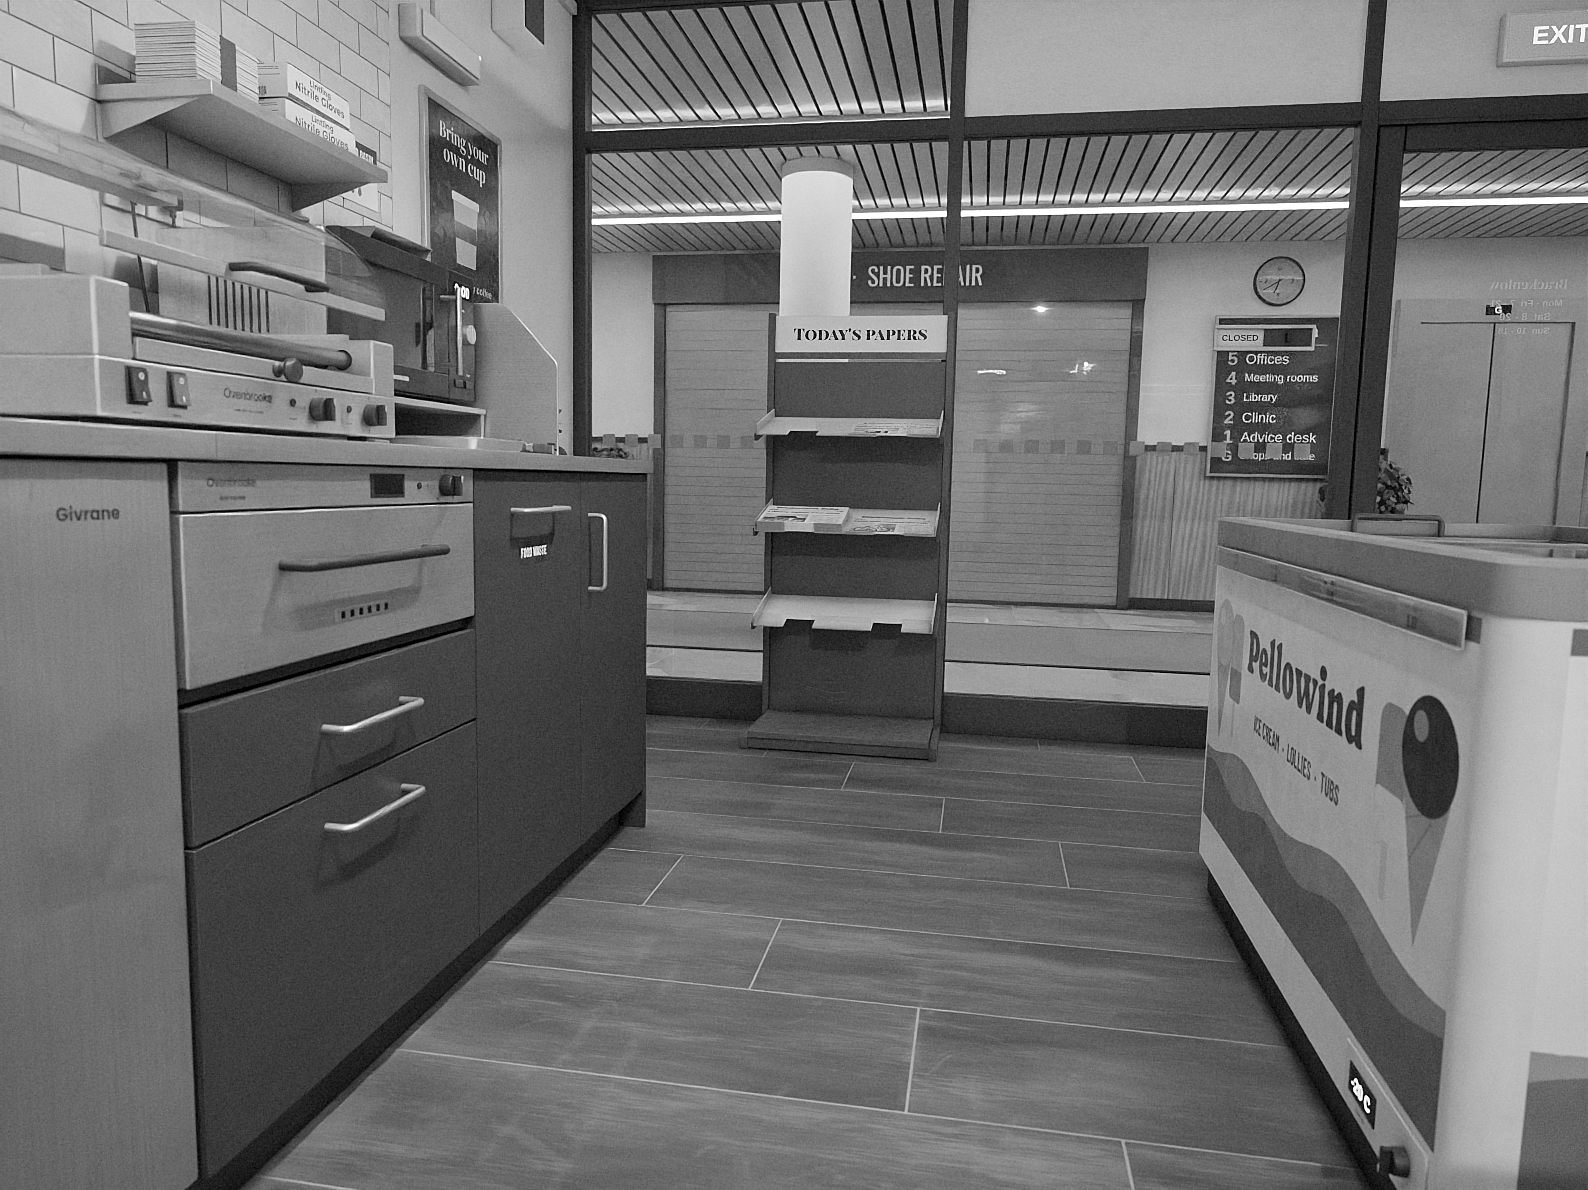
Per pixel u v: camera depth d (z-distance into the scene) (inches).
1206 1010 70.60
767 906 86.20
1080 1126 57.52
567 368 149.30
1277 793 68.17
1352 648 55.62
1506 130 127.92
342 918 54.75
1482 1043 41.41
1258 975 74.43
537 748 78.46
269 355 59.25
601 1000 70.19
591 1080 60.89
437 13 110.00
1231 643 82.04
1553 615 38.94
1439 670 45.09
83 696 38.29
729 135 143.93
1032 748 139.61
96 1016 39.43
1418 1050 45.69
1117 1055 64.77
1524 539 83.59
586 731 88.28
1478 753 41.43
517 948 77.60
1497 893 40.74
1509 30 125.45
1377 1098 49.71
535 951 77.17
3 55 62.52
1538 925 40.20
